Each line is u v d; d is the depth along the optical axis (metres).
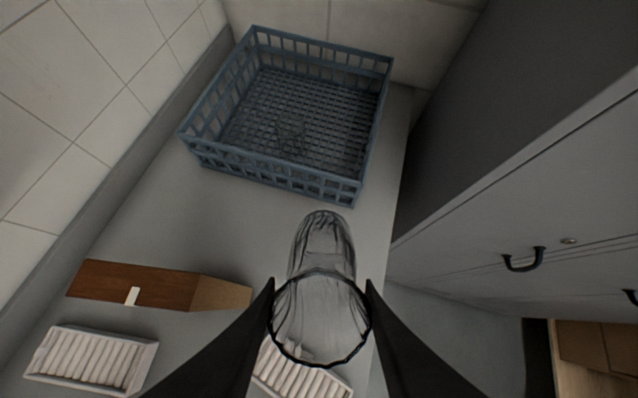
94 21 0.395
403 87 0.737
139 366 0.381
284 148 0.614
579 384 1.014
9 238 0.365
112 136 0.476
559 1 0.290
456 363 1.207
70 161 0.417
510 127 0.316
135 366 0.380
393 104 0.704
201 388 0.092
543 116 0.264
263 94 0.689
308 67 0.688
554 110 0.252
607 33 0.216
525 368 1.216
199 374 0.097
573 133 0.248
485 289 0.906
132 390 0.374
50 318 0.428
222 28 0.708
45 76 0.354
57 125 0.385
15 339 0.398
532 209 0.382
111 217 0.509
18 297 0.388
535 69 0.299
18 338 0.402
